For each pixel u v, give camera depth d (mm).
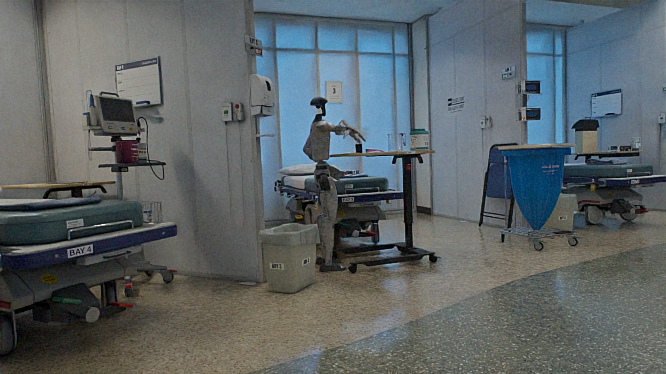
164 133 3283
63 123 3781
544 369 1643
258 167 2950
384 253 3761
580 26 6526
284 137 5794
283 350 1902
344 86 6042
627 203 4436
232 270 3100
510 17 4490
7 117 3539
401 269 3199
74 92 3687
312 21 5847
